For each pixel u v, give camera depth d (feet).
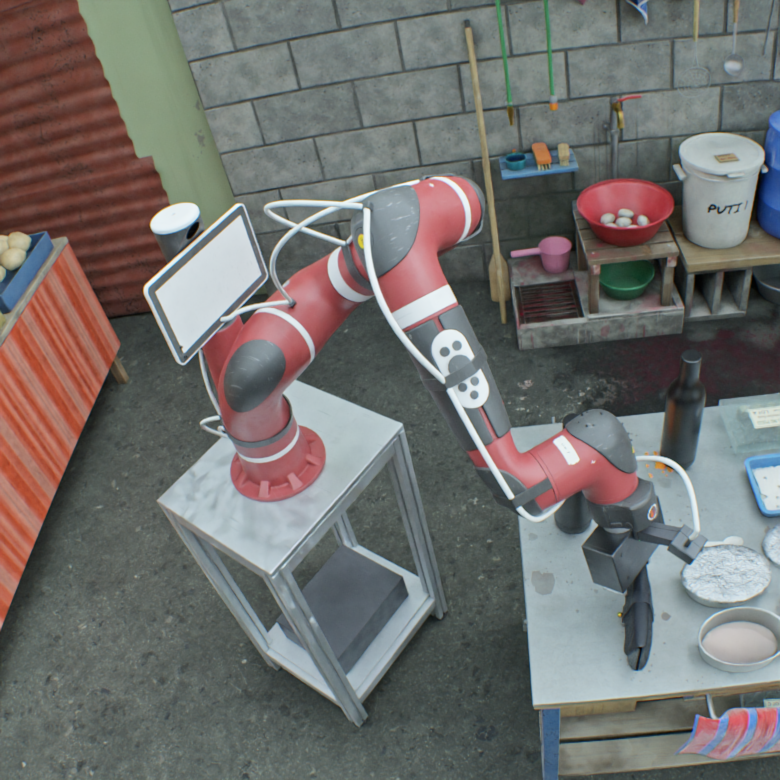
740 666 3.318
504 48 8.047
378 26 8.179
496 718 6.024
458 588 7.072
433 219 3.205
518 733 5.882
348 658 6.027
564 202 9.647
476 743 5.894
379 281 3.176
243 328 4.216
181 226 3.651
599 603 3.877
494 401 3.170
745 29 7.789
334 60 8.498
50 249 8.819
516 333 9.660
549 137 9.015
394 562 7.447
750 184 7.943
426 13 8.045
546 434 4.851
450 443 8.487
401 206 3.112
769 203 8.300
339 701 5.856
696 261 8.470
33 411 8.070
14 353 7.815
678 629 3.654
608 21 7.919
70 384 8.902
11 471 7.542
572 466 3.184
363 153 9.351
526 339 9.269
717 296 8.828
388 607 6.317
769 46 7.891
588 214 8.847
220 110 9.016
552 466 3.188
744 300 8.835
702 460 4.418
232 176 9.674
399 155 9.341
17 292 8.076
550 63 8.140
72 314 9.091
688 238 8.798
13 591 7.282
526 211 9.806
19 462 7.703
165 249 3.749
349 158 9.411
